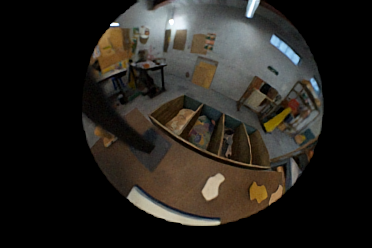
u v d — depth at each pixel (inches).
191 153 6.28
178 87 78.22
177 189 3.03
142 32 37.30
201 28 51.40
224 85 86.27
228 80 80.18
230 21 36.71
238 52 55.98
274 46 32.45
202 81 90.87
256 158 13.38
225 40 53.09
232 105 79.20
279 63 39.17
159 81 78.93
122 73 27.33
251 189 3.03
